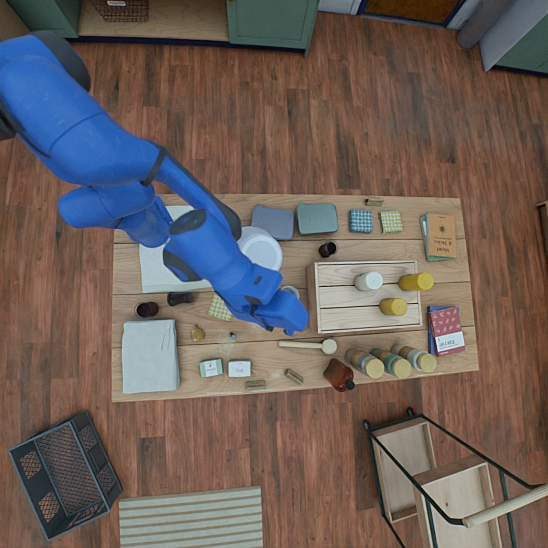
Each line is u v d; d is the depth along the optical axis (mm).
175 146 1859
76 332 1642
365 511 1731
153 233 913
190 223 381
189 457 1640
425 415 1859
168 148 1852
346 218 1120
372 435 1606
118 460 1585
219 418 1690
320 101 2043
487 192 2143
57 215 1707
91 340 1648
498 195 2154
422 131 2130
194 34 1875
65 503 1511
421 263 1140
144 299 984
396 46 2203
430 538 1130
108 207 647
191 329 993
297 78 2043
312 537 1670
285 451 1716
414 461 1666
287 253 1071
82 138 338
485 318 2007
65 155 343
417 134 2120
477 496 1234
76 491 1529
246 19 1745
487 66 2268
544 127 2314
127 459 1593
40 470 1483
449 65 2253
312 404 1773
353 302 928
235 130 1928
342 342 1058
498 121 2249
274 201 1090
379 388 1841
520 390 1977
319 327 902
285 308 448
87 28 1780
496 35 2153
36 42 355
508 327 2024
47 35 364
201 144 1885
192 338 990
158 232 940
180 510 1588
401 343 1087
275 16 1733
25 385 1567
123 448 1597
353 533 1704
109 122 365
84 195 627
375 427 1683
